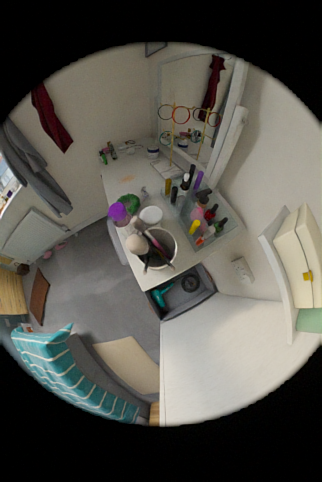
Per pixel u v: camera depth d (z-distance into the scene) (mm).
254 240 333
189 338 378
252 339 160
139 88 246
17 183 306
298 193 113
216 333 318
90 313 799
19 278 712
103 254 1054
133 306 867
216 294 760
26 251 683
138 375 480
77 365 270
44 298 731
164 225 337
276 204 197
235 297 525
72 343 465
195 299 830
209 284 836
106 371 457
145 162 469
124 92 247
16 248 518
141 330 769
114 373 460
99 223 1193
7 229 350
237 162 259
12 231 406
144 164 462
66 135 307
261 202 249
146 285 270
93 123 367
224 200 381
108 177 432
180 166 435
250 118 112
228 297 586
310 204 85
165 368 205
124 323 791
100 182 829
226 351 182
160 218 279
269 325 157
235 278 529
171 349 335
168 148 511
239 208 353
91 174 710
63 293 847
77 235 1132
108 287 927
